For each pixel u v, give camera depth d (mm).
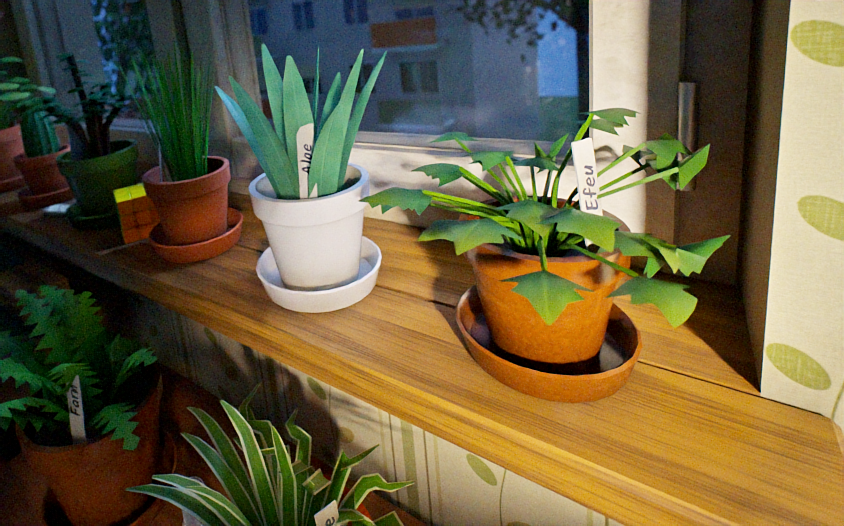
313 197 389
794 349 255
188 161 515
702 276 374
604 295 274
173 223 516
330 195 380
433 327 359
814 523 204
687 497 220
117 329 732
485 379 304
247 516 337
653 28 338
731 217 354
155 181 554
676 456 240
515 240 306
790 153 239
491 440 272
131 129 835
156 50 720
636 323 336
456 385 302
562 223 228
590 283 262
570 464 246
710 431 250
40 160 752
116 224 639
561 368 289
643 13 340
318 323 382
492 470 395
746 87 332
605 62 361
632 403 273
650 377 289
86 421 468
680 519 218
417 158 482
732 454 237
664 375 289
